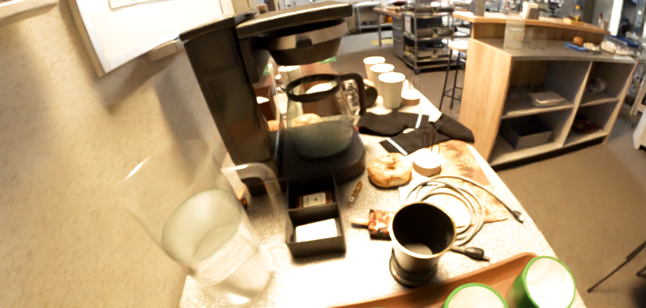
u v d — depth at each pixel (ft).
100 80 0.837
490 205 1.211
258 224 1.441
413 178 1.503
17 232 0.392
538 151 4.814
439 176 1.450
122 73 0.987
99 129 0.826
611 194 3.549
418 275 0.924
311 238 1.239
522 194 4.448
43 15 0.487
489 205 1.213
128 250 0.882
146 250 1.000
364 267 1.115
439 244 0.951
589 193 3.834
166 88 1.392
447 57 9.851
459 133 1.711
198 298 1.088
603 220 3.210
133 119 1.063
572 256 3.014
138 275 0.898
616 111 4.113
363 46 15.994
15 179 0.416
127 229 0.909
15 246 0.373
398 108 2.261
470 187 1.347
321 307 0.993
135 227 0.964
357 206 1.427
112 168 0.884
